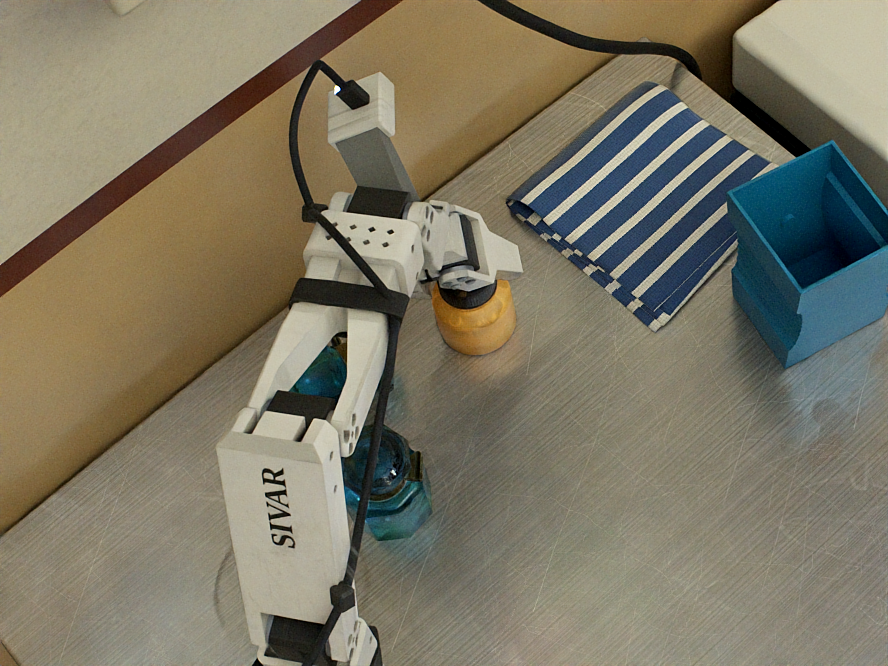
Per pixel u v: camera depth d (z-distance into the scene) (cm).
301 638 77.2
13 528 95.2
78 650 91.4
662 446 97.2
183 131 85.8
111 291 90.1
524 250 104.0
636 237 103.4
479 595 92.8
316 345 77.4
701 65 124.4
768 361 99.8
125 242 88.2
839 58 112.3
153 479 96.7
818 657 90.7
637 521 94.9
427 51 97.5
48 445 95.0
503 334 99.5
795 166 94.4
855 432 97.4
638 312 101.5
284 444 70.0
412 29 94.9
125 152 83.4
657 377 99.4
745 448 97.0
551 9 104.2
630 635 91.5
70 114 78.4
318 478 70.3
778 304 96.4
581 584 93.1
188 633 91.9
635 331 101.0
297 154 80.9
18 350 87.2
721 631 91.5
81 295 88.3
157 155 85.5
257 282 100.5
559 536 94.5
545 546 94.2
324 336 77.9
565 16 106.0
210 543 94.6
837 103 110.3
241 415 71.2
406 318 101.7
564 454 97.0
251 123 89.7
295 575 74.6
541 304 102.0
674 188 105.4
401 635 91.7
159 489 96.3
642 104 107.4
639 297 101.3
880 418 97.8
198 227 92.3
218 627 92.1
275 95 89.6
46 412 92.8
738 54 114.6
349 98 85.0
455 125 105.2
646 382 99.2
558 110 109.3
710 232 103.4
